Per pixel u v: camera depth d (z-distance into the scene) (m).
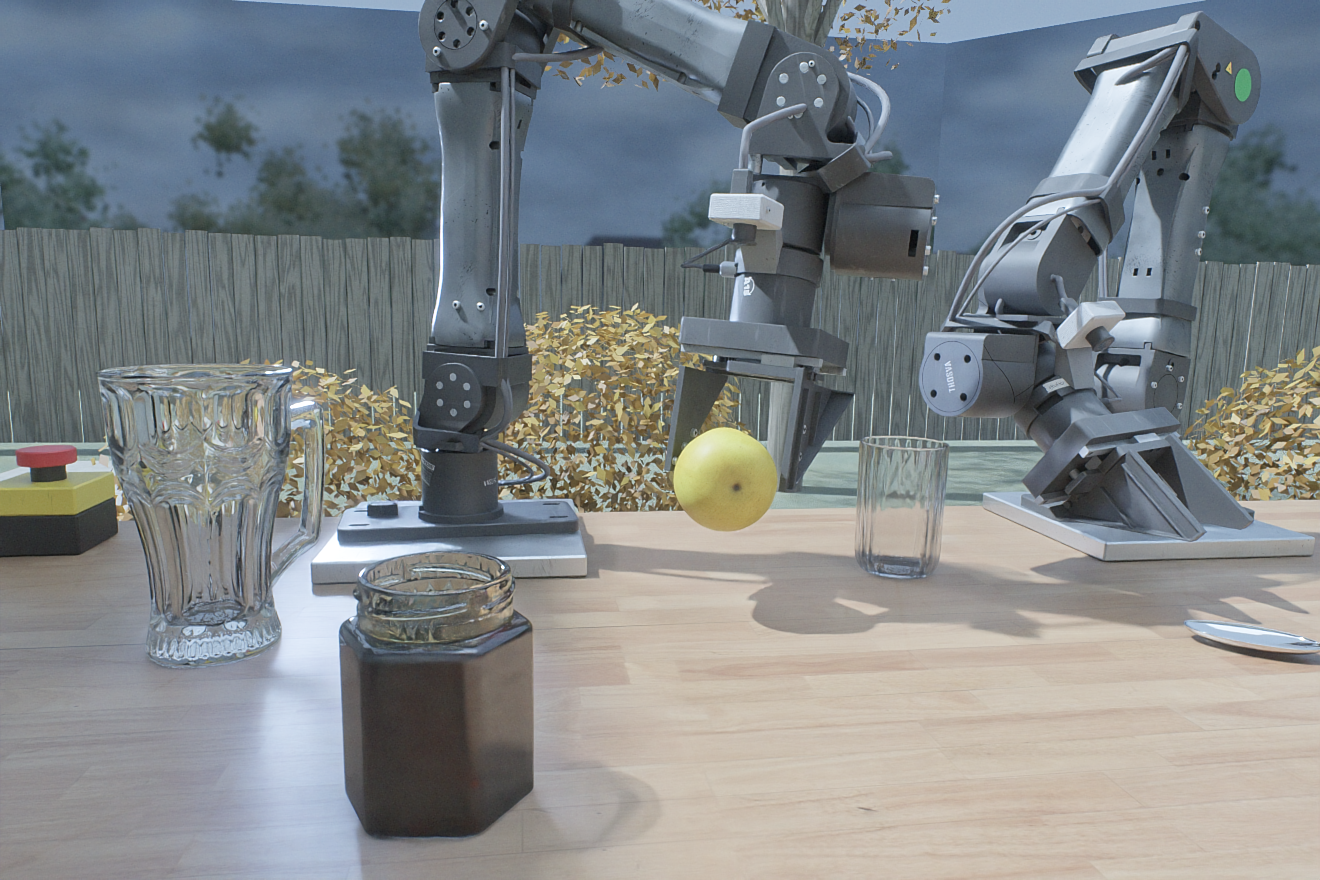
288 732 0.410
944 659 0.510
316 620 0.554
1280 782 0.381
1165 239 0.760
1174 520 0.590
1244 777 0.385
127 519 2.624
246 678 0.467
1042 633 0.554
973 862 0.322
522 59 0.626
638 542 0.751
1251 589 0.651
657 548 0.733
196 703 0.437
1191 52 0.681
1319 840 0.339
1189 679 0.488
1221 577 0.680
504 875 0.310
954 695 0.462
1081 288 0.699
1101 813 0.355
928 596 0.622
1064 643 0.538
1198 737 0.421
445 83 0.644
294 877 0.307
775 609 0.589
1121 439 0.636
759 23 0.569
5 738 0.400
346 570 0.624
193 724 0.416
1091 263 0.701
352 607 0.579
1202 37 0.699
